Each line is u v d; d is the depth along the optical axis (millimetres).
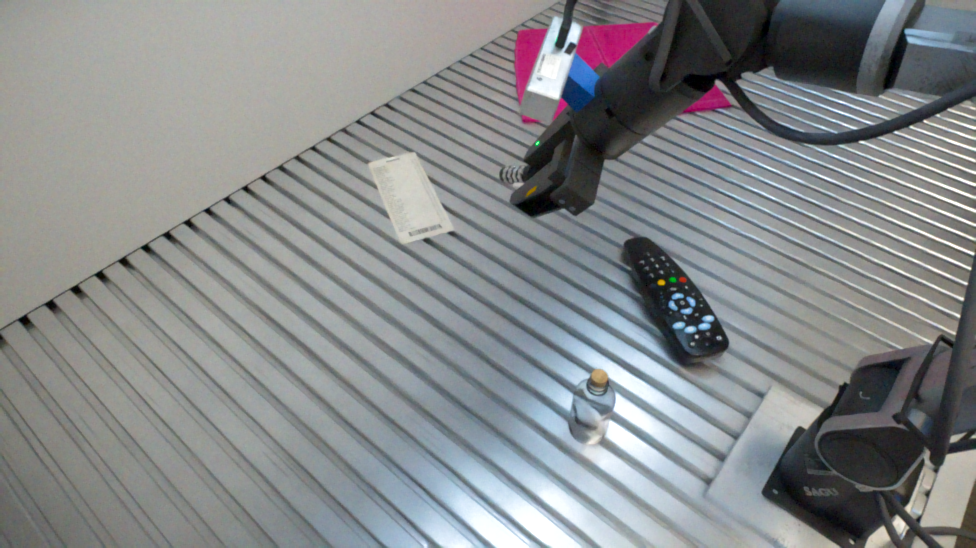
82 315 728
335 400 652
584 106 455
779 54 350
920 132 982
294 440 621
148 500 580
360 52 934
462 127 987
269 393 669
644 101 418
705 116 1007
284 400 652
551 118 431
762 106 1031
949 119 1001
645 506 583
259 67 812
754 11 343
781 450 601
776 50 350
